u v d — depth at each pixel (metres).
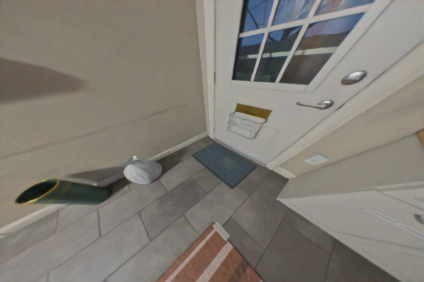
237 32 0.566
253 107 0.808
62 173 0.772
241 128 1.022
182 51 0.737
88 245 0.736
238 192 0.975
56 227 0.831
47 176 0.726
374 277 0.571
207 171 1.180
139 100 0.771
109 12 0.464
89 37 0.474
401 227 0.370
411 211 0.317
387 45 0.333
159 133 1.094
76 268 0.653
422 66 0.311
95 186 0.927
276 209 0.850
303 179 0.806
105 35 0.497
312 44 2.597
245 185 1.026
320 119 0.575
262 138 0.955
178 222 0.814
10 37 0.376
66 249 0.724
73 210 0.925
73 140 0.684
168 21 0.597
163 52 0.674
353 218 0.484
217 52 0.721
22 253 0.720
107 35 0.500
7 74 0.415
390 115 0.413
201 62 0.865
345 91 0.452
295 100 0.596
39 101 0.503
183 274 0.609
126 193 1.024
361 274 0.580
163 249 0.700
